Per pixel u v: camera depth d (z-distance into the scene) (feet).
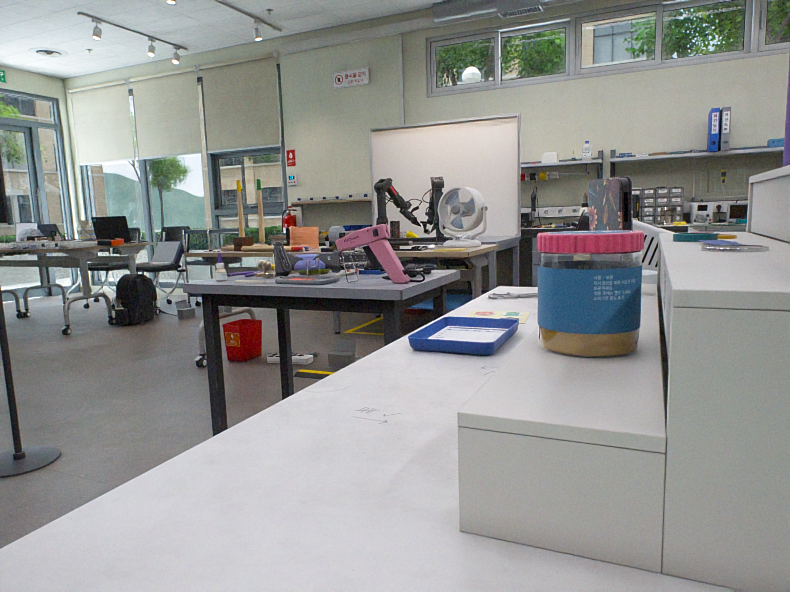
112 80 23.074
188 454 1.526
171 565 1.036
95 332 15.769
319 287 4.510
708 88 14.583
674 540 0.948
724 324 0.872
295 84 19.583
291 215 19.981
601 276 1.392
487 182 14.861
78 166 24.616
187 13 17.042
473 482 1.086
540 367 1.364
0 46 19.562
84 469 6.966
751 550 0.901
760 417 0.870
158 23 17.816
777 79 13.959
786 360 0.845
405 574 0.987
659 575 0.962
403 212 14.250
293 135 19.906
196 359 11.463
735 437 0.888
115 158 23.536
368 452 1.500
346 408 1.849
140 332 15.553
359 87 18.607
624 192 2.342
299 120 19.720
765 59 14.001
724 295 0.866
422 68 17.637
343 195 19.422
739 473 0.893
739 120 14.404
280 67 19.734
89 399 9.747
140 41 19.525
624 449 0.961
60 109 24.187
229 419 8.542
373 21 18.083
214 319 5.189
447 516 1.171
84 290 15.968
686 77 14.750
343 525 1.150
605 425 0.987
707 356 0.888
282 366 6.291
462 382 2.089
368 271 5.382
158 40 19.308
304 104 19.548
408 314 16.957
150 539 1.123
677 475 0.931
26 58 21.058
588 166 16.043
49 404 9.547
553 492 1.023
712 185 14.852
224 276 5.205
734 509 0.903
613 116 15.595
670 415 0.923
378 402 1.898
